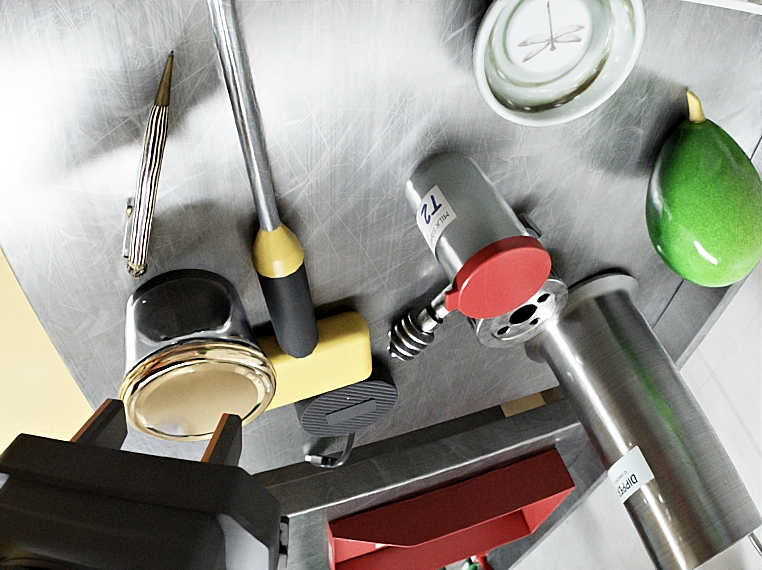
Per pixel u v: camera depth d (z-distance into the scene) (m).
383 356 0.453
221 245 0.312
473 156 0.319
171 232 0.293
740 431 0.567
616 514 0.851
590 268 0.452
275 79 0.244
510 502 0.680
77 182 0.249
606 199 0.388
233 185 0.284
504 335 0.451
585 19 0.251
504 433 0.674
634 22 0.244
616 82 0.271
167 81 0.220
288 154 0.280
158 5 0.198
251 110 0.235
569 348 0.465
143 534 0.171
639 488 0.399
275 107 0.256
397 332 0.411
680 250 0.333
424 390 0.520
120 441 0.263
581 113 0.283
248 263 0.330
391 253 0.363
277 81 0.246
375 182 0.313
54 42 0.192
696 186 0.313
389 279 0.382
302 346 0.363
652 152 0.362
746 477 0.564
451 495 0.684
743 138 0.379
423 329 0.405
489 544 0.832
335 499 0.619
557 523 0.903
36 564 0.142
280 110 0.258
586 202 0.384
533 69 0.270
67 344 0.329
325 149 0.285
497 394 0.579
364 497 0.630
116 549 0.163
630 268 0.474
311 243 0.334
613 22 0.251
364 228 0.338
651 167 0.375
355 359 0.394
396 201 0.329
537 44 0.258
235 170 0.277
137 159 0.252
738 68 0.317
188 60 0.223
